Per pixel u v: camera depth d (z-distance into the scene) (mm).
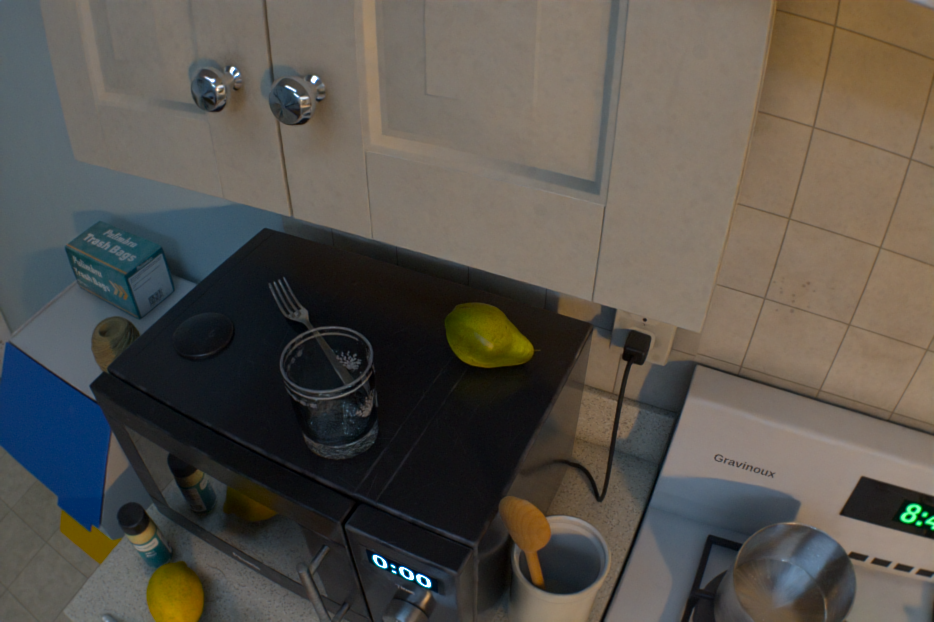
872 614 715
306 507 570
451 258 446
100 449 923
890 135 552
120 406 651
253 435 627
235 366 699
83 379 971
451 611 576
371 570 593
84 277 1117
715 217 347
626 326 799
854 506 733
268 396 668
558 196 383
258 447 616
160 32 437
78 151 571
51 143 1194
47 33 491
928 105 514
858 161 584
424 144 410
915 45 488
